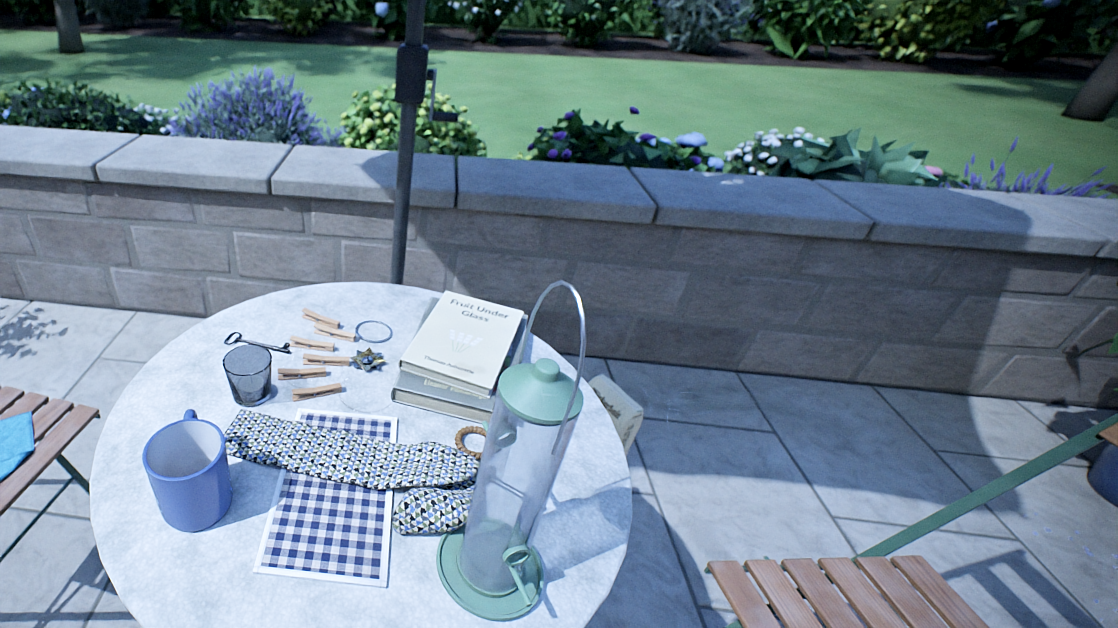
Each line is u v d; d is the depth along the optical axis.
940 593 0.815
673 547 1.357
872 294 1.693
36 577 1.254
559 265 1.783
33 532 1.348
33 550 1.309
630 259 1.737
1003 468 1.590
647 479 1.526
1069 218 1.592
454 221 1.745
